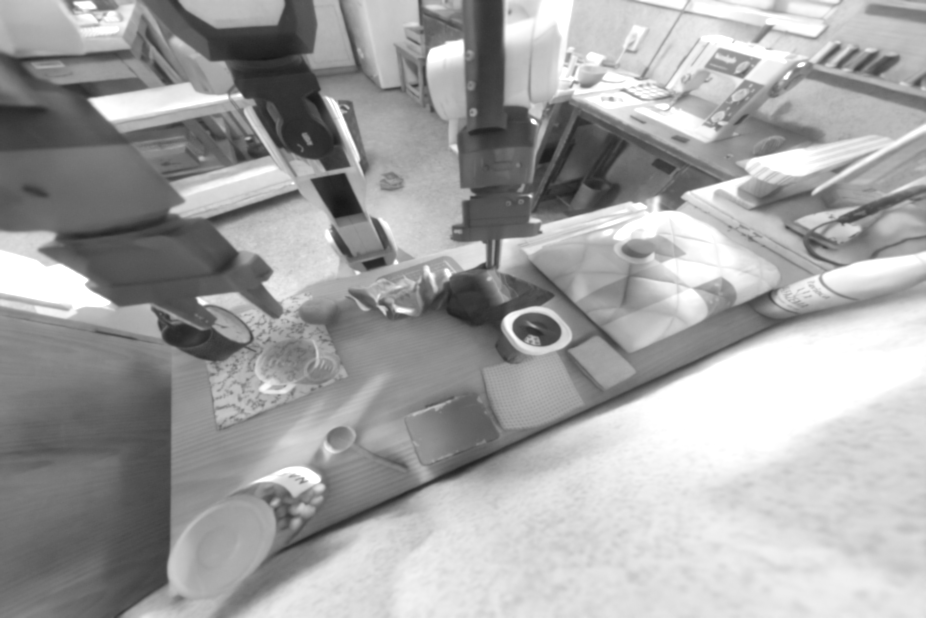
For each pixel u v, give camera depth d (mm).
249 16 318
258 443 345
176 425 355
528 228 313
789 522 105
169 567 198
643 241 414
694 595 92
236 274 195
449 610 126
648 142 949
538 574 127
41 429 306
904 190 404
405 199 1859
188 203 1508
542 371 403
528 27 197
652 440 218
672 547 113
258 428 354
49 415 317
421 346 424
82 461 324
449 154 2212
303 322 444
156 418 428
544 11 197
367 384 389
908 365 182
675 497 142
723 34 992
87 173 127
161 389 460
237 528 212
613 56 1333
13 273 833
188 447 341
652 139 933
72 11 1231
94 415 357
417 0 2399
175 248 167
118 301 188
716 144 895
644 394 359
